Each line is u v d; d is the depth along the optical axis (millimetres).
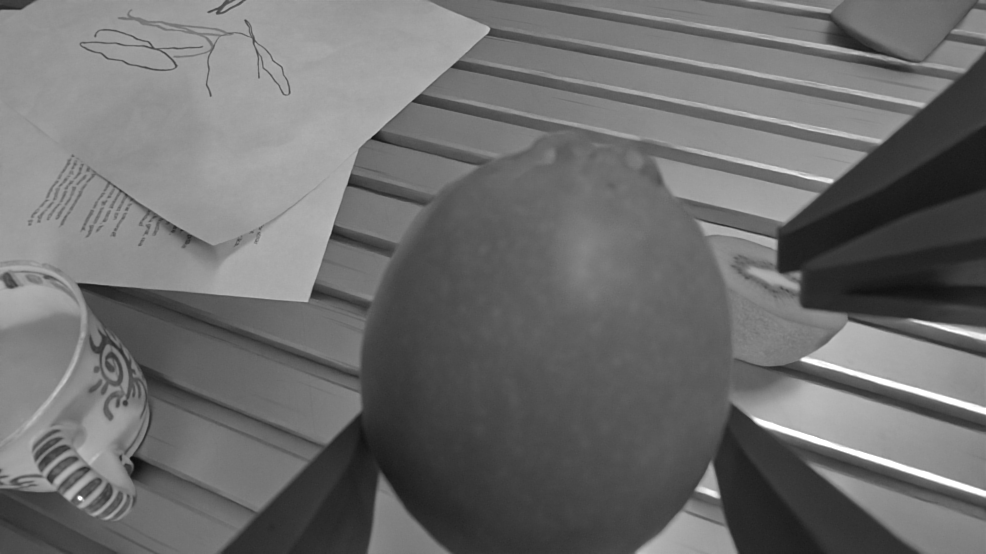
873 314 98
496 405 76
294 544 83
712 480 232
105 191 336
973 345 258
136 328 289
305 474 97
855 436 236
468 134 336
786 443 248
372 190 337
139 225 321
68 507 247
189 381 272
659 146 323
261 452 252
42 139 363
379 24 392
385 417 89
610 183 84
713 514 237
